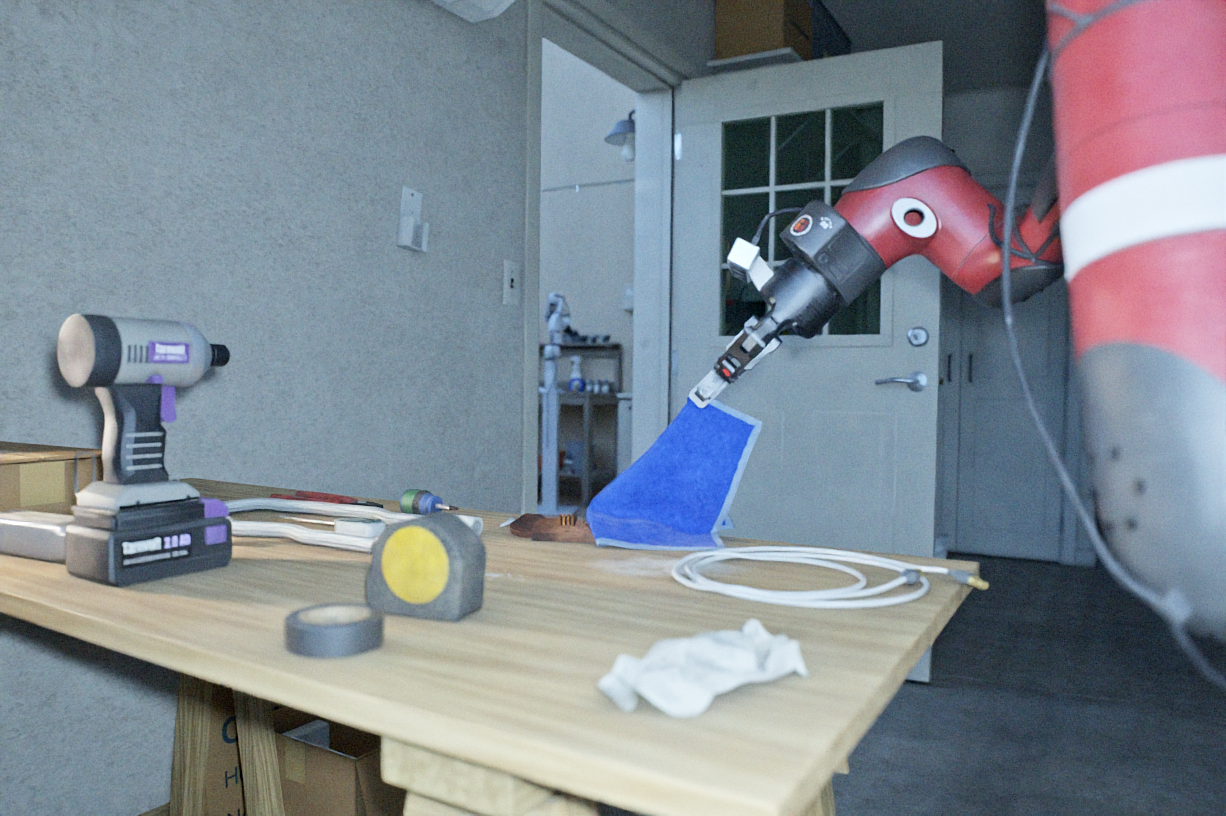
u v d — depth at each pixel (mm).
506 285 2253
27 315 1263
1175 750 2219
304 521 980
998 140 4730
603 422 7109
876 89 2757
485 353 2196
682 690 442
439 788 457
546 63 7312
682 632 583
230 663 513
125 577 683
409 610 608
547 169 7330
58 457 926
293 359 1687
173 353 720
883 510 2780
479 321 2172
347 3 1771
